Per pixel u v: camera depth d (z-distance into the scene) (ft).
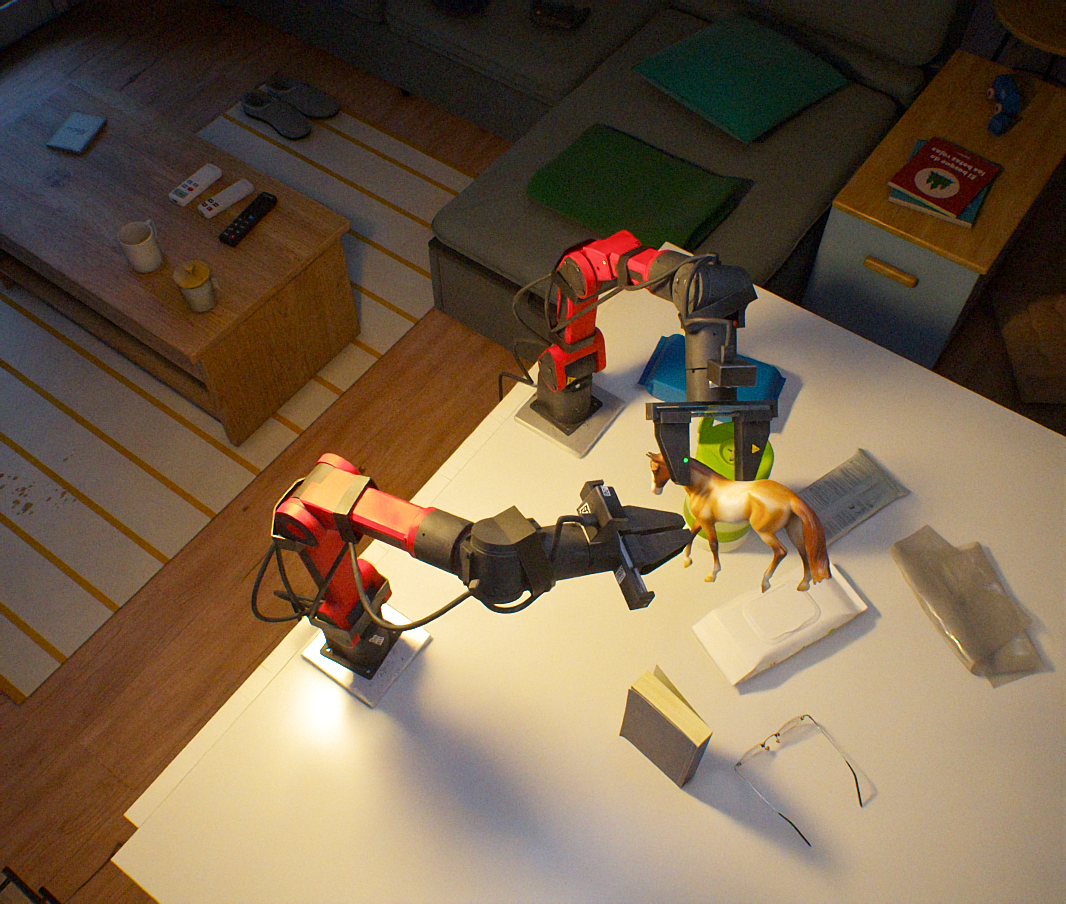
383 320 9.912
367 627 4.725
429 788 4.726
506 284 8.764
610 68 9.863
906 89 9.686
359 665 4.992
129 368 9.601
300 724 4.892
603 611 5.207
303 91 11.446
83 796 7.469
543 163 9.102
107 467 9.000
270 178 8.996
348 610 4.564
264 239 8.591
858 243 8.920
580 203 8.552
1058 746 4.824
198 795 4.712
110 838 7.308
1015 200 8.732
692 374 3.899
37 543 8.590
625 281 4.317
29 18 12.315
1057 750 4.813
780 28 10.139
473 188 8.971
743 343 6.160
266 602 8.308
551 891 4.482
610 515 3.396
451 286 9.279
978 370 9.581
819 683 4.996
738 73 9.055
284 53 12.213
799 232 8.786
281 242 8.572
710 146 9.171
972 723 4.885
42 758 7.622
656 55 9.399
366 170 11.070
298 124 11.237
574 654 5.082
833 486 5.538
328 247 8.656
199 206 8.724
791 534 3.857
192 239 8.594
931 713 4.912
